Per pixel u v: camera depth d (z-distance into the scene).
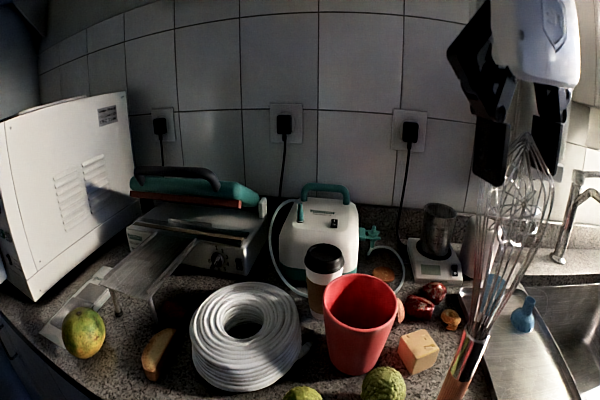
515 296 0.473
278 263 0.617
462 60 0.146
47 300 0.439
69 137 0.500
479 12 0.144
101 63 0.722
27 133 0.383
